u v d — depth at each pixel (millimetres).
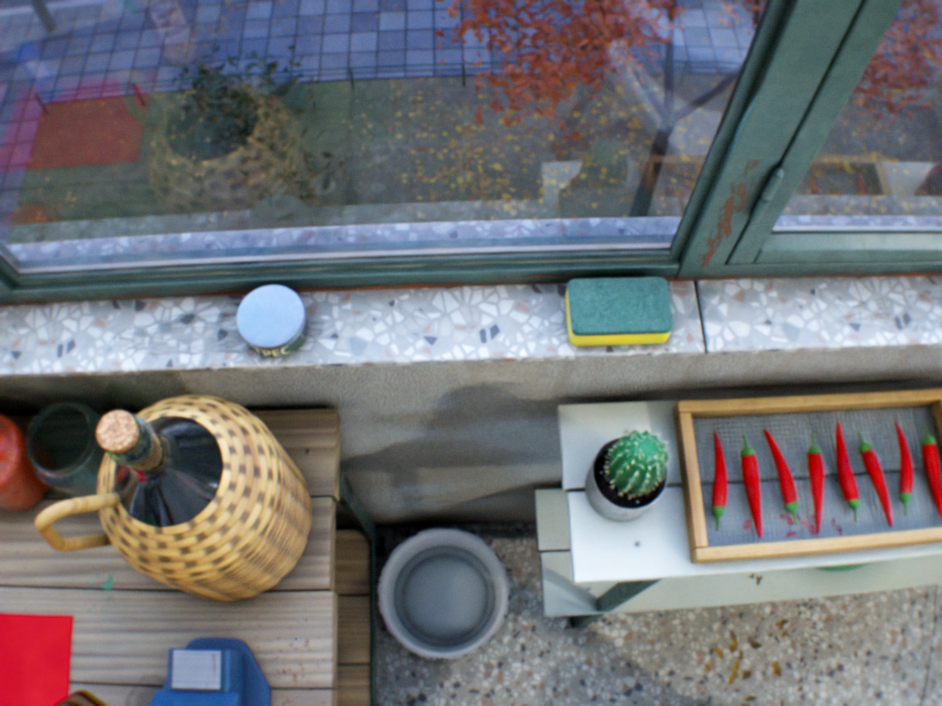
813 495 926
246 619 892
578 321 784
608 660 1623
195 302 827
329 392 973
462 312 823
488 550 1620
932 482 935
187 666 798
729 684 1601
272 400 992
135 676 864
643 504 896
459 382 958
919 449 964
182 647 878
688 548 927
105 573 909
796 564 919
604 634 1645
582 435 981
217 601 900
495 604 1618
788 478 931
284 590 912
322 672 871
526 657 1626
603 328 782
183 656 802
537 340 811
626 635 1643
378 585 1586
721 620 1654
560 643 1638
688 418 958
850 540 899
